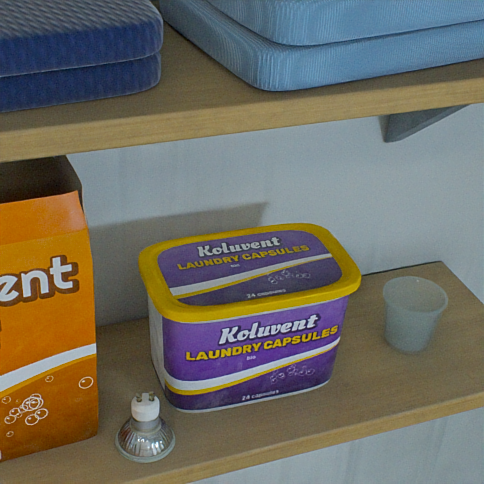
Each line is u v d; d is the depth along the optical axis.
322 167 0.882
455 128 0.919
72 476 0.724
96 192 0.803
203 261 0.779
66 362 0.702
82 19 0.538
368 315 0.922
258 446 0.763
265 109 0.578
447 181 0.955
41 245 0.635
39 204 0.622
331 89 0.600
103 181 0.799
